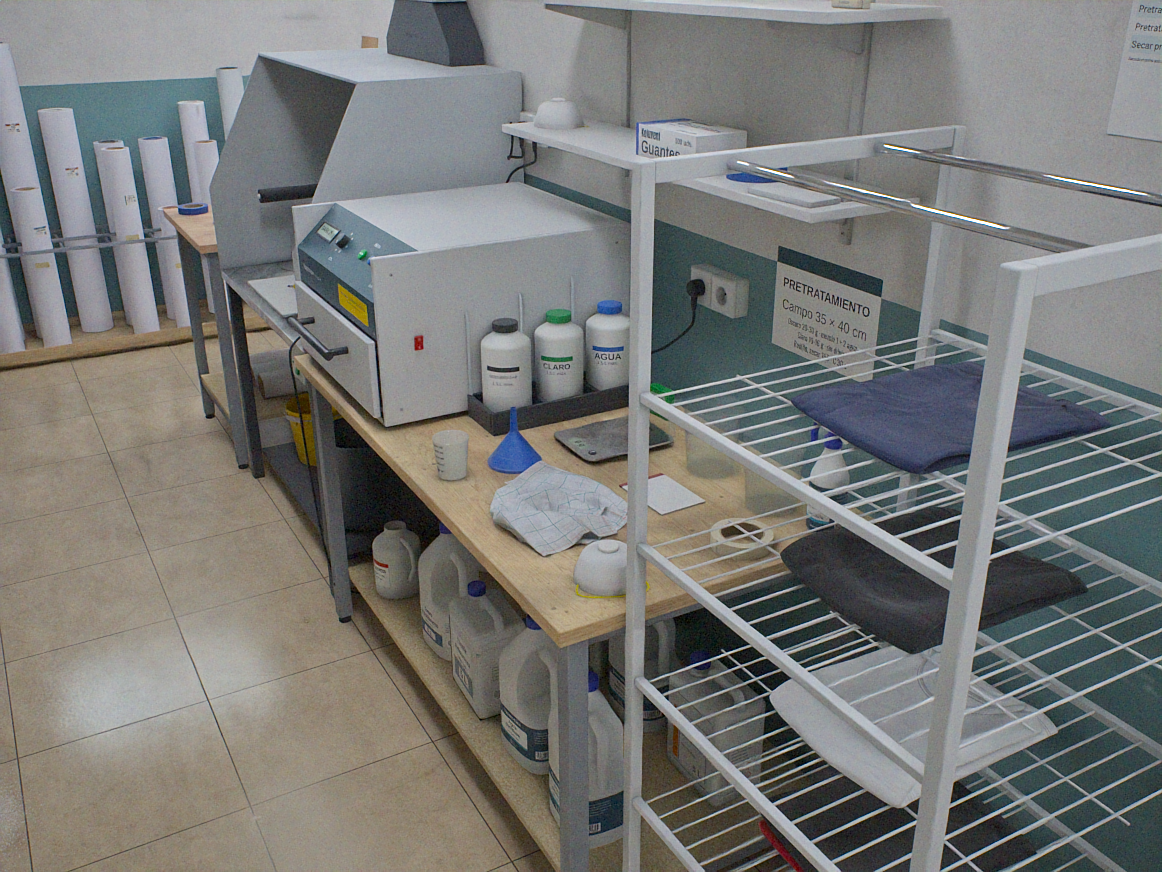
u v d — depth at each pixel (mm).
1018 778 1964
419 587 3076
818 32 1864
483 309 2473
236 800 2565
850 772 1563
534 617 1817
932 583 1546
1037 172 1415
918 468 1328
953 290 1866
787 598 2467
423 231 2526
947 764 1185
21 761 2698
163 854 2416
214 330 5589
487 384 2450
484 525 2064
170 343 5544
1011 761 1970
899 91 1883
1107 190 1331
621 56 2596
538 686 2375
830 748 1607
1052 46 1614
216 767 2668
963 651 1126
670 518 2085
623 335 2533
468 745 2513
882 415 1478
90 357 5372
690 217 2500
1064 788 1876
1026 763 1940
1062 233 1660
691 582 1589
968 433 1409
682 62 2410
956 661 1130
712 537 1970
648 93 2549
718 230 2416
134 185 5265
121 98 5452
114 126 5480
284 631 3196
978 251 1803
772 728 2628
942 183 1761
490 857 2397
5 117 5052
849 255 2070
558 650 1833
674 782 2376
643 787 2362
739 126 2280
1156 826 1731
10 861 2405
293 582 3444
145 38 5413
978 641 1900
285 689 2946
